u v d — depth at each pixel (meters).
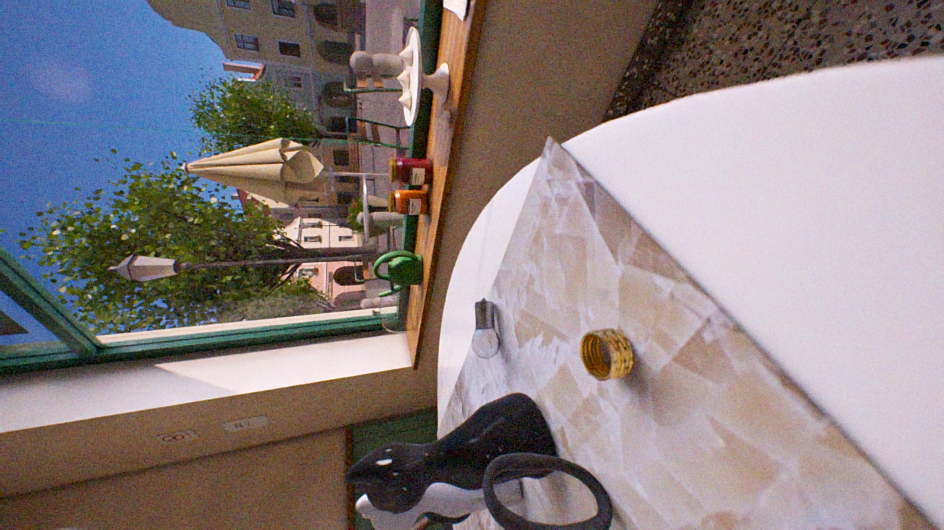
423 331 1.530
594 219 0.149
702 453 0.107
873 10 0.540
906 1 0.507
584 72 0.889
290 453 1.971
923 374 0.065
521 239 0.215
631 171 0.131
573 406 0.171
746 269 0.094
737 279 0.096
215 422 1.641
